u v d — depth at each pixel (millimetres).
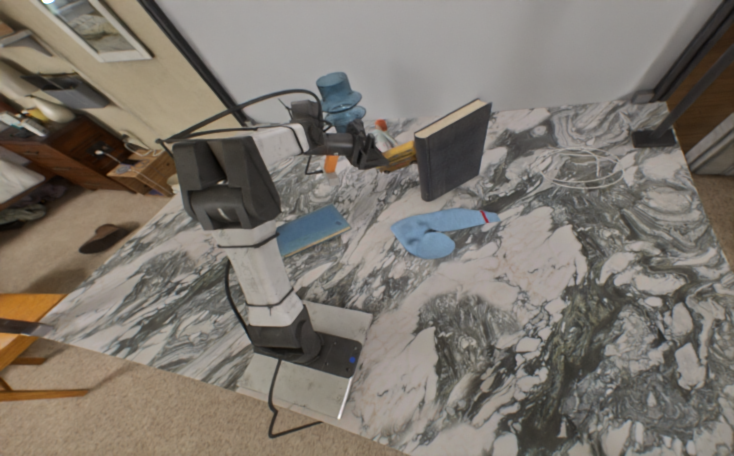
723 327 458
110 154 2337
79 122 2155
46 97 2157
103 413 1378
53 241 2297
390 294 591
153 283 756
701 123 1688
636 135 708
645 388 431
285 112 1113
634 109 778
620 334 473
